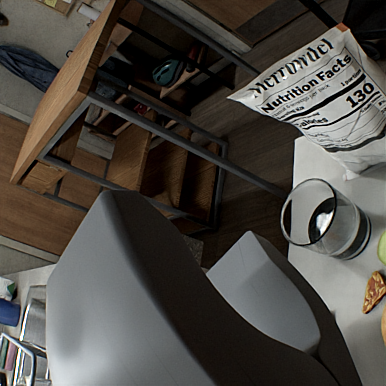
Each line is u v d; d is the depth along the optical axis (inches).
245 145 79.74
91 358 4.51
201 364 3.50
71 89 44.29
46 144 53.59
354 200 19.05
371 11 51.54
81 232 5.51
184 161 77.18
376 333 15.25
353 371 4.92
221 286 7.29
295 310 5.85
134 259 4.24
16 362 35.97
